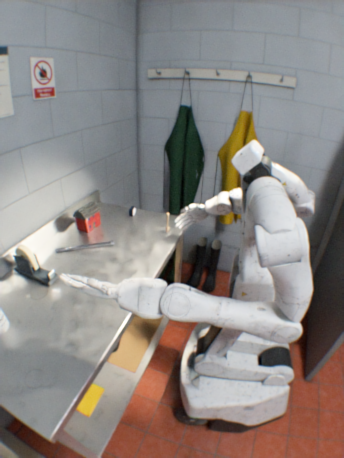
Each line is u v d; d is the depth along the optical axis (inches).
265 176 23.33
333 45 43.70
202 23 52.72
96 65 48.86
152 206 88.82
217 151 70.66
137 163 81.31
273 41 49.33
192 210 46.61
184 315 22.70
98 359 26.55
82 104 48.83
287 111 57.60
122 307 24.24
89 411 40.67
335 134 55.33
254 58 53.52
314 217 69.09
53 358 26.02
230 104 62.31
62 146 46.80
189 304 22.74
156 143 76.14
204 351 41.13
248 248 28.36
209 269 85.65
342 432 38.37
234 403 37.31
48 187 45.88
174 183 74.59
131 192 81.82
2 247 37.67
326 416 43.03
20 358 25.34
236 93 60.16
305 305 20.18
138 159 81.26
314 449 36.66
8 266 38.73
